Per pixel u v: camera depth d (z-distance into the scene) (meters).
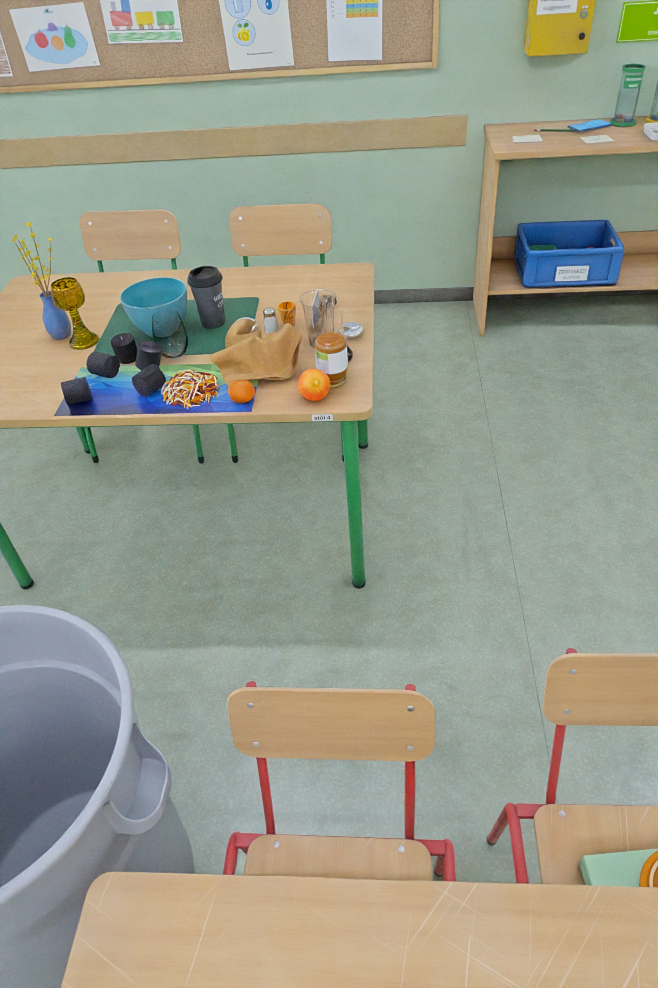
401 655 2.006
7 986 1.210
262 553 2.325
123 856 1.206
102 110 2.959
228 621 2.131
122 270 3.451
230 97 2.902
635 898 0.956
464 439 2.690
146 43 2.775
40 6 2.707
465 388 2.931
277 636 2.080
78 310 2.141
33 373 1.895
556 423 2.726
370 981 0.906
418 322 3.345
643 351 3.049
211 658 2.038
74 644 1.334
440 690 1.917
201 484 2.595
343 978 0.910
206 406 1.733
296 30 2.721
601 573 2.176
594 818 1.284
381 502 2.466
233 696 1.129
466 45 2.737
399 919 0.955
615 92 2.823
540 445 2.636
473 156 3.014
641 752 1.756
